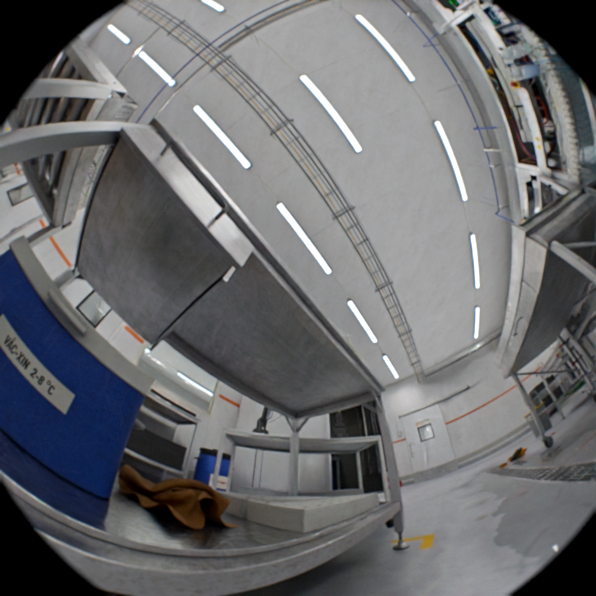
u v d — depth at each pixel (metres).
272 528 0.224
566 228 0.329
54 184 0.239
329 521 0.265
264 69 1.411
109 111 0.185
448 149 1.980
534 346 0.885
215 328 0.684
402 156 2.272
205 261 0.363
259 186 2.660
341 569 0.227
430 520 0.503
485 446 2.871
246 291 0.583
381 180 2.561
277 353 0.763
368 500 0.426
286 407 1.103
